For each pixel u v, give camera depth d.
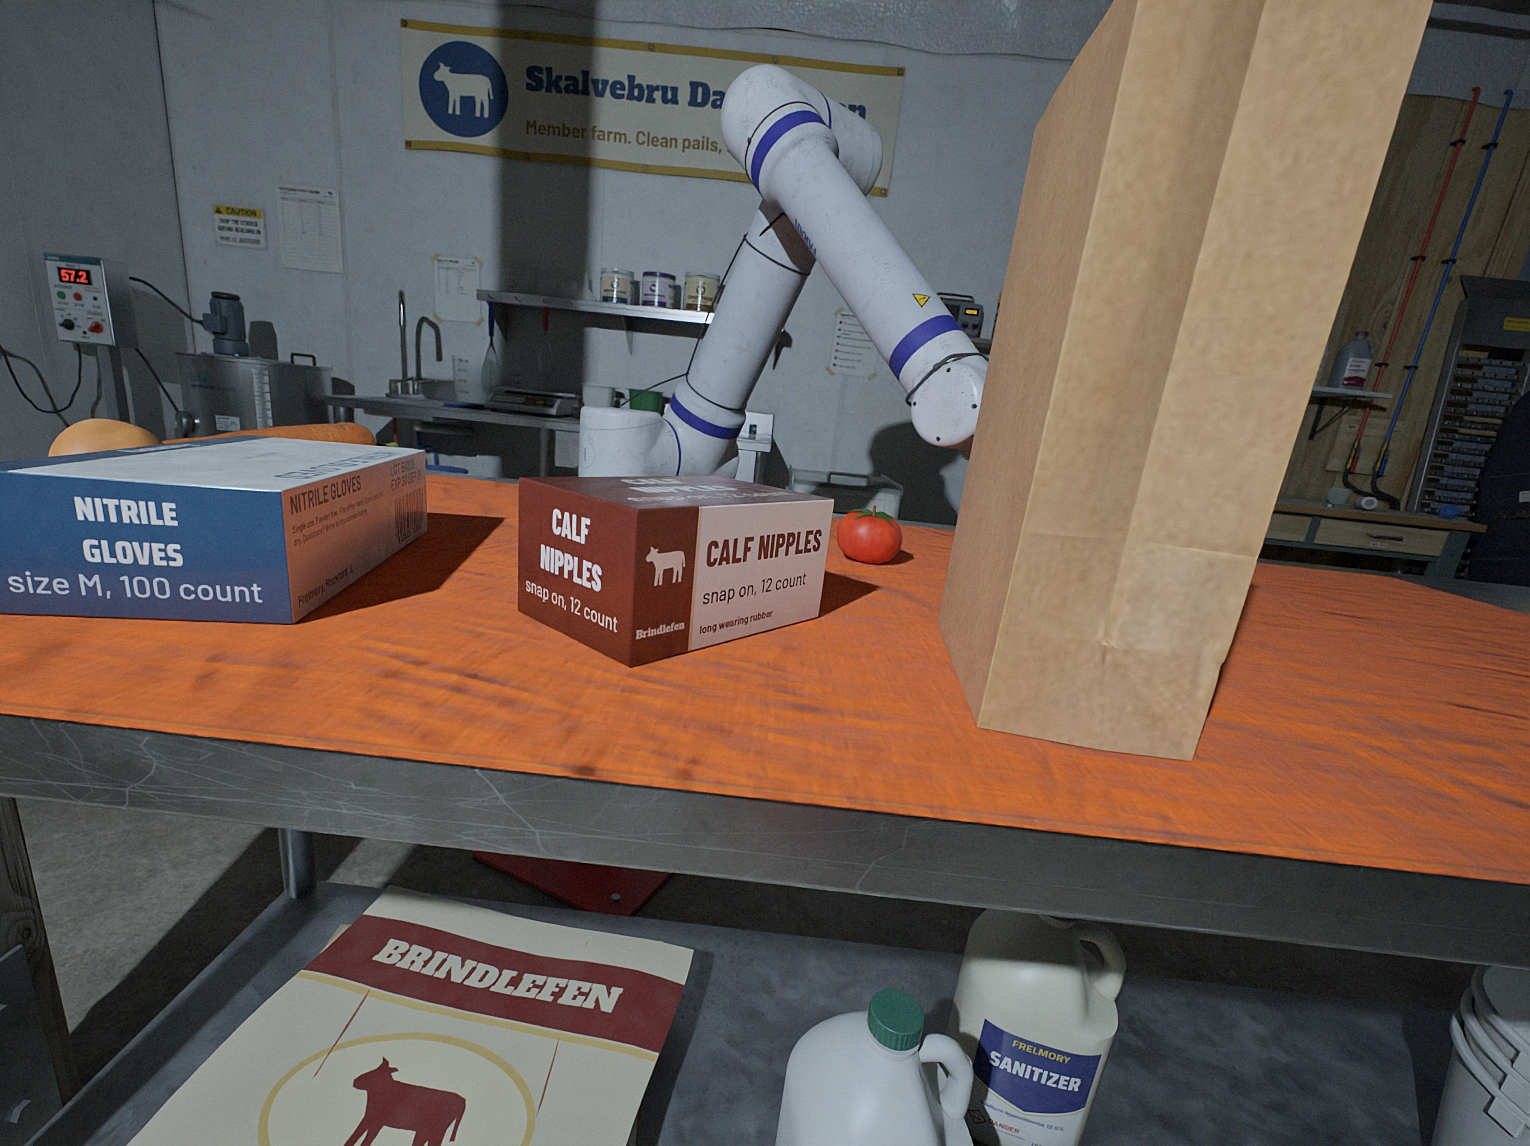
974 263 3.101
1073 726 0.283
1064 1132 0.719
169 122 3.081
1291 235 0.234
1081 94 0.274
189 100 3.053
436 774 0.231
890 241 0.882
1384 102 0.219
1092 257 0.240
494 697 0.273
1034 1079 0.709
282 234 3.185
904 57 2.894
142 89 2.948
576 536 0.328
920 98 2.932
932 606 0.480
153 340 3.127
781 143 0.930
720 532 0.337
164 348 3.187
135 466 0.328
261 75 3.014
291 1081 0.671
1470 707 0.385
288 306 3.279
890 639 0.398
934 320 0.834
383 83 3.003
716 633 0.355
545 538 0.347
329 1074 0.683
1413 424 3.211
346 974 0.795
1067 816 0.230
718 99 2.950
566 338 3.266
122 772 0.236
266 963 0.885
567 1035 0.750
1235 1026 0.945
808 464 3.382
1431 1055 0.931
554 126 3.009
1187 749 0.279
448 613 0.364
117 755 0.234
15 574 0.298
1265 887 0.229
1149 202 0.234
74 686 0.247
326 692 0.263
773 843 0.233
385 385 3.363
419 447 3.309
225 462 0.367
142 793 0.238
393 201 3.132
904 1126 0.527
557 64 2.939
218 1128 0.623
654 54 2.922
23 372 2.604
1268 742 0.308
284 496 0.309
